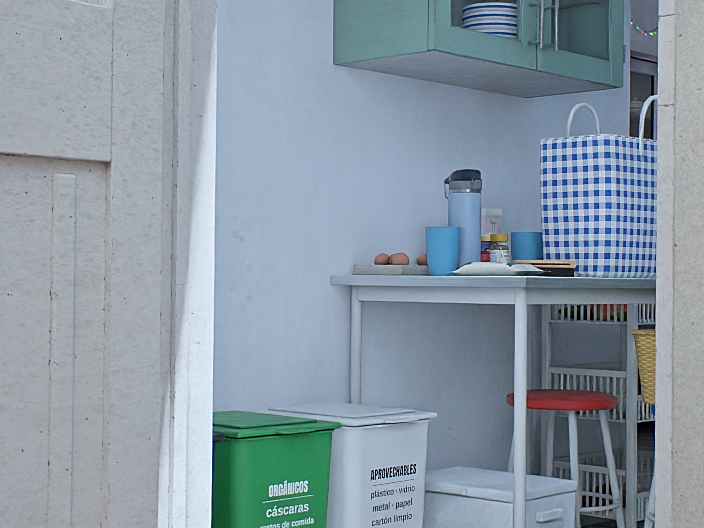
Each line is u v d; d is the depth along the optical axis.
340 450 2.864
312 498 2.754
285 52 3.237
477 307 3.766
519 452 2.980
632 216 3.298
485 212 3.451
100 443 1.934
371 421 2.872
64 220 1.884
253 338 3.160
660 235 1.432
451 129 3.686
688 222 1.413
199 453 2.097
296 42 3.263
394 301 3.247
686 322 1.412
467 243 3.247
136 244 1.961
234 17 3.120
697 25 1.410
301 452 2.728
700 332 1.401
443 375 3.659
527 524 3.118
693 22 1.413
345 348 3.384
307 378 3.288
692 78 1.412
